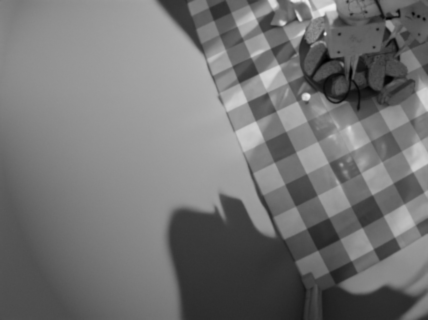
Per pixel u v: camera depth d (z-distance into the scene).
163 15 0.496
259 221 0.512
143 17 0.381
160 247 0.192
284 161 0.664
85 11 0.219
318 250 0.605
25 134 0.113
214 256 0.271
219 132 0.550
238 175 0.535
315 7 0.790
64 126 0.147
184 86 0.455
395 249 0.604
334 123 0.691
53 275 0.094
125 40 0.291
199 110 0.482
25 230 0.091
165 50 0.430
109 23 0.263
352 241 0.611
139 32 0.344
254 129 0.687
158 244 0.192
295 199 0.639
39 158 0.117
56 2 0.175
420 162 0.663
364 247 0.607
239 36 0.763
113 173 0.180
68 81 0.167
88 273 0.115
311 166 0.661
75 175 0.141
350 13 0.379
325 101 0.707
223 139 0.555
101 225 0.144
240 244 0.360
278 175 0.655
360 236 0.614
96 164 0.166
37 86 0.133
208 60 0.742
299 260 0.599
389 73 0.680
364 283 0.517
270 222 0.590
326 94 0.700
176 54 0.485
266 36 0.762
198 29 0.772
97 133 0.181
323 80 0.693
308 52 0.745
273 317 0.319
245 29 0.769
